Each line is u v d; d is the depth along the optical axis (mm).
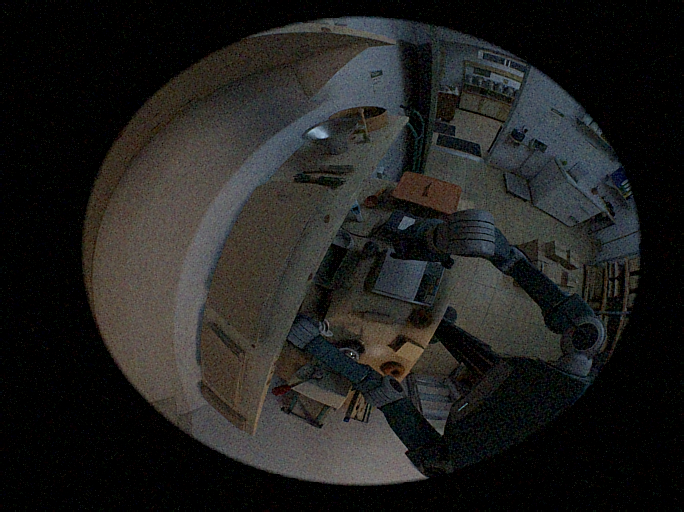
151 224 117
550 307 153
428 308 627
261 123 218
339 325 672
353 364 291
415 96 987
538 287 201
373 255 677
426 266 625
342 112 348
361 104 461
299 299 237
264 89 144
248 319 207
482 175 1715
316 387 352
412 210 719
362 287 709
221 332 235
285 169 339
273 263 227
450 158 1893
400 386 286
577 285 907
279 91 176
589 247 926
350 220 821
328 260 610
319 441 204
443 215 639
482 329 1205
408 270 610
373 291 632
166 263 163
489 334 1164
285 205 258
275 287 230
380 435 295
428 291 609
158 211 124
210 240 260
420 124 1575
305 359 639
